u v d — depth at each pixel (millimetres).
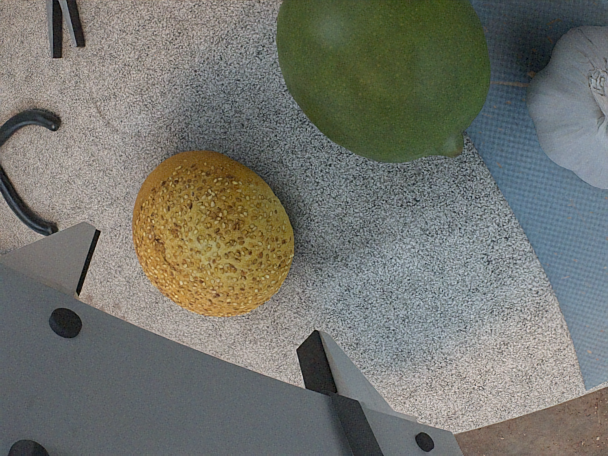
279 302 211
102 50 208
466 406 191
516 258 165
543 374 173
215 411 82
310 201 191
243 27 179
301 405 99
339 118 119
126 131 216
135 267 239
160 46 196
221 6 180
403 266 184
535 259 162
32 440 54
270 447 83
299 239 198
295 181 191
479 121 155
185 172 179
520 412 181
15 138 251
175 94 200
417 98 108
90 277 256
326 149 182
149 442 67
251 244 173
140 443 66
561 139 116
